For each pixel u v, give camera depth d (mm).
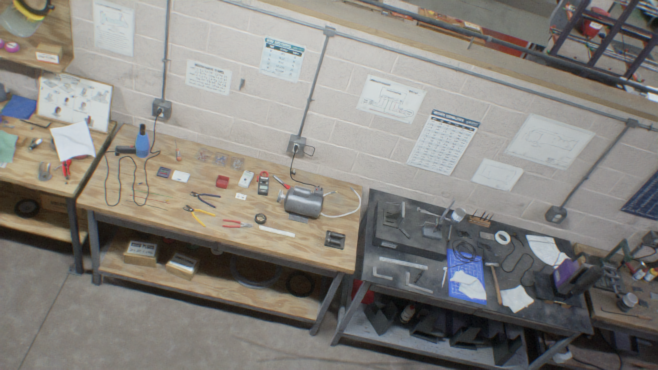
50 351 3258
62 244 3759
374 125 3291
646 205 3526
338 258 3187
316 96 3179
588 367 3984
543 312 3327
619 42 8872
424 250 3311
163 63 3114
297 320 3859
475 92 3055
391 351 3893
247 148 3522
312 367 3651
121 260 3557
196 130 3454
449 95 3087
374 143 3392
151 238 3732
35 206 3523
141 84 3236
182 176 3284
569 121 3133
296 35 2908
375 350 3864
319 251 3184
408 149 3400
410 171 3530
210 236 3060
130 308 3583
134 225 3112
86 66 3178
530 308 3321
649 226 3681
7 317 3322
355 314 3762
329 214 3399
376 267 3217
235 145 3513
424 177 3557
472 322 3935
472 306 3218
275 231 3182
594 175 3404
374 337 3680
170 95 3274
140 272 3536
